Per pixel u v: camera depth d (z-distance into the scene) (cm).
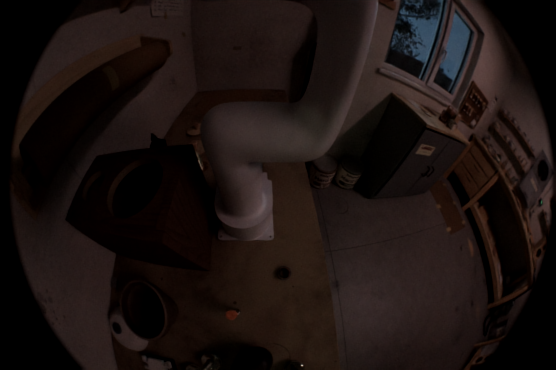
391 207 138.5
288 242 36.9
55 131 5.8
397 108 94.3
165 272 28.3
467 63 57.1
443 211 140.1
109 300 18.6
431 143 83.1
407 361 47.2
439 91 92.8
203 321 23.5
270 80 90.3
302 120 17.5
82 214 13.8
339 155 147.7
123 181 27.8
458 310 63.1
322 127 16.8
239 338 22.5
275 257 34.4
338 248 111.8
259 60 79.2
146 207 17.4
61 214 11.1
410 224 127.6
